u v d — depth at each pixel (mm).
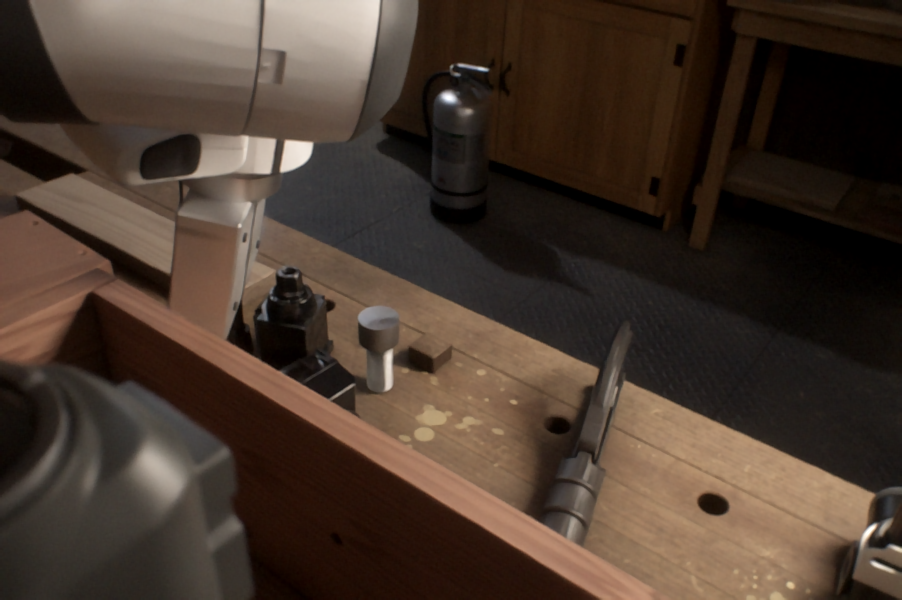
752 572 512
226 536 132
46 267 730
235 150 430
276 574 476
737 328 2239
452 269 2433
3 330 428
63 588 98
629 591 311
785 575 511
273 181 478
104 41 296
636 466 582
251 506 455
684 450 597
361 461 365
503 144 2767
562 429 628
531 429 609
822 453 1856
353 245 2525
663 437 607
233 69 315
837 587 506
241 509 465
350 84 333
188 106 324
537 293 2344
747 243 2621
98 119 330
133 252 754
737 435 612
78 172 943
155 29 299
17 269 726
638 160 2495
